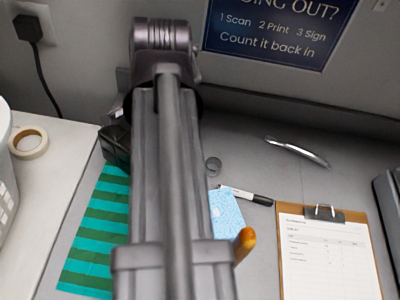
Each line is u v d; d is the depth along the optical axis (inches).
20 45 30.87
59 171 29.65
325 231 26.21
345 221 27.06
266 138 31.80
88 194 26.03
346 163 31.23
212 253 7.38
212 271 7.21
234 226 23.88
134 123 10.02
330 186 29.32
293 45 26.60
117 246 7.26
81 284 21.77
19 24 26.87
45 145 30.33
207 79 31.24
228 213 24.47
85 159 30.81
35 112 39.69
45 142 30.31
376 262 25.18
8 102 38.76
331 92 30.36
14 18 26.90
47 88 33.41
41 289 21.23
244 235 12.69
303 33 25.54
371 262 24.92
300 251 24.90
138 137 9.69
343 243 25.71
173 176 6.91
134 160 9.17
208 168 27.62
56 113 39.26
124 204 25.82
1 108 21.00
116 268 6.95
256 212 26.80
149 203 8.39
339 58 27.10
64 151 31.06
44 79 32.49
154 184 8.76
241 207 26.92
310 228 26.22
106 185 26.68
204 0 24.64
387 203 26.72
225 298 6.88
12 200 25.26
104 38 28.96
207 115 33.03
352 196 28.91
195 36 27.45
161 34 13.07
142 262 7.07
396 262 24.33
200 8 25.25
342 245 25.59
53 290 21.31
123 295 6.68
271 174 29.38
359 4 22.72
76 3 26.29
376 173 30.91
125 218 25.09
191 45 13.42
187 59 12.50
